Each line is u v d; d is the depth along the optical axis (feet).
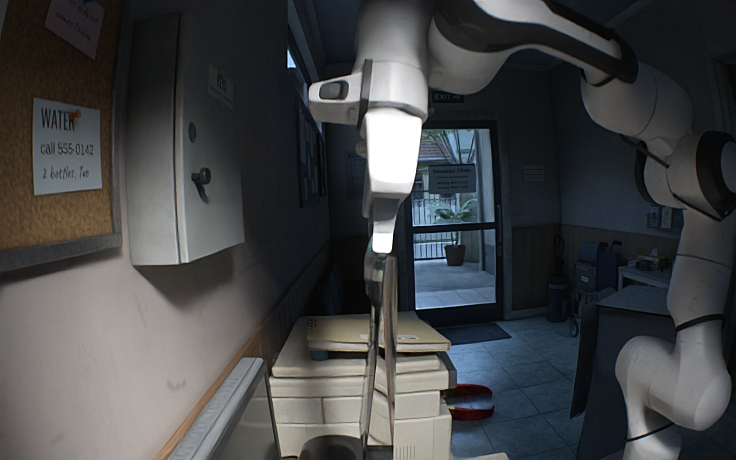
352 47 11.521
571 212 12.595
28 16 0.769
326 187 12.817
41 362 0.899
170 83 1.521
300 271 6.546
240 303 3.184
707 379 1.216
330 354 3.067
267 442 1.204
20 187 0.842
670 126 1.381
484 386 8.351
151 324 1.695
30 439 0.750
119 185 1.407
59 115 1.009
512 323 13.135
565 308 11.618
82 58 1.105
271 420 1.300
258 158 4.068
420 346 2.850
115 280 1.425
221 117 2.049
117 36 1.323
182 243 1.563
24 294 0.872
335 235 13.371
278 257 4.864
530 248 13.429
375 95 1.302
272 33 4.776
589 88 1.397
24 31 0.768
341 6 8.685
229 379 1.138
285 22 5.745
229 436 0.860
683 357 1.377
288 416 2.821
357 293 13.456
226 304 2.835
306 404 2.816
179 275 2.075
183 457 0.697
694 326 1.391
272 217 4.649
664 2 6.214
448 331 12.979
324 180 11.620
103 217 1.308
